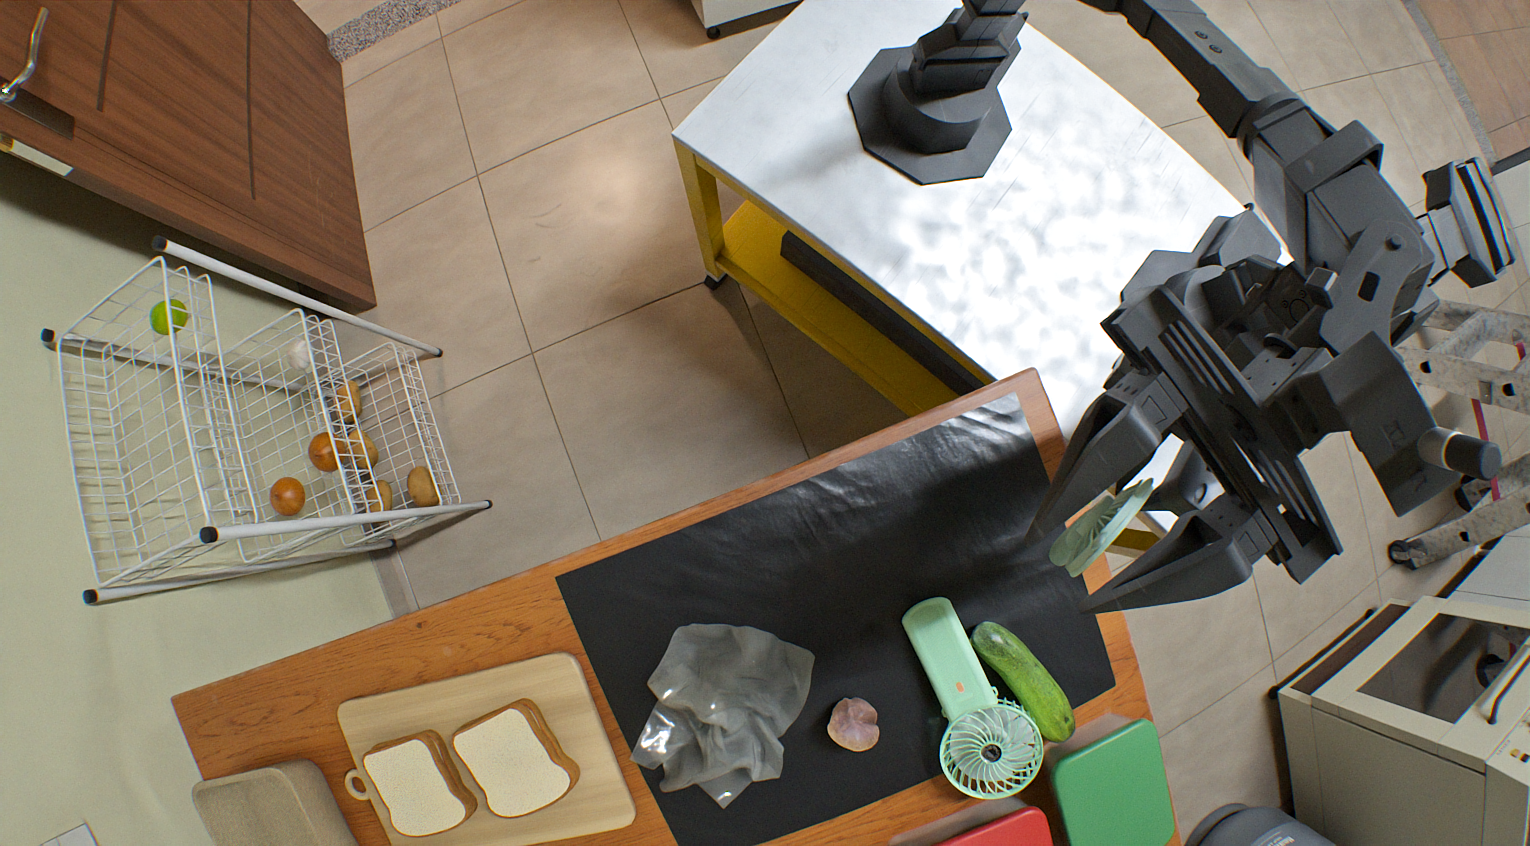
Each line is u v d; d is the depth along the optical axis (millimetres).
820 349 1433
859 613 640
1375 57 1535
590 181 1466
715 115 777
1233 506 246
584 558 645
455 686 619
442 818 580
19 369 540
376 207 1464
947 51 604
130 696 576
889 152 763
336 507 1260
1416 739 817
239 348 1083
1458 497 1381
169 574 734
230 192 922
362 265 1404
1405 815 836
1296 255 268
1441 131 1515
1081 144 776
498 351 1432
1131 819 552
